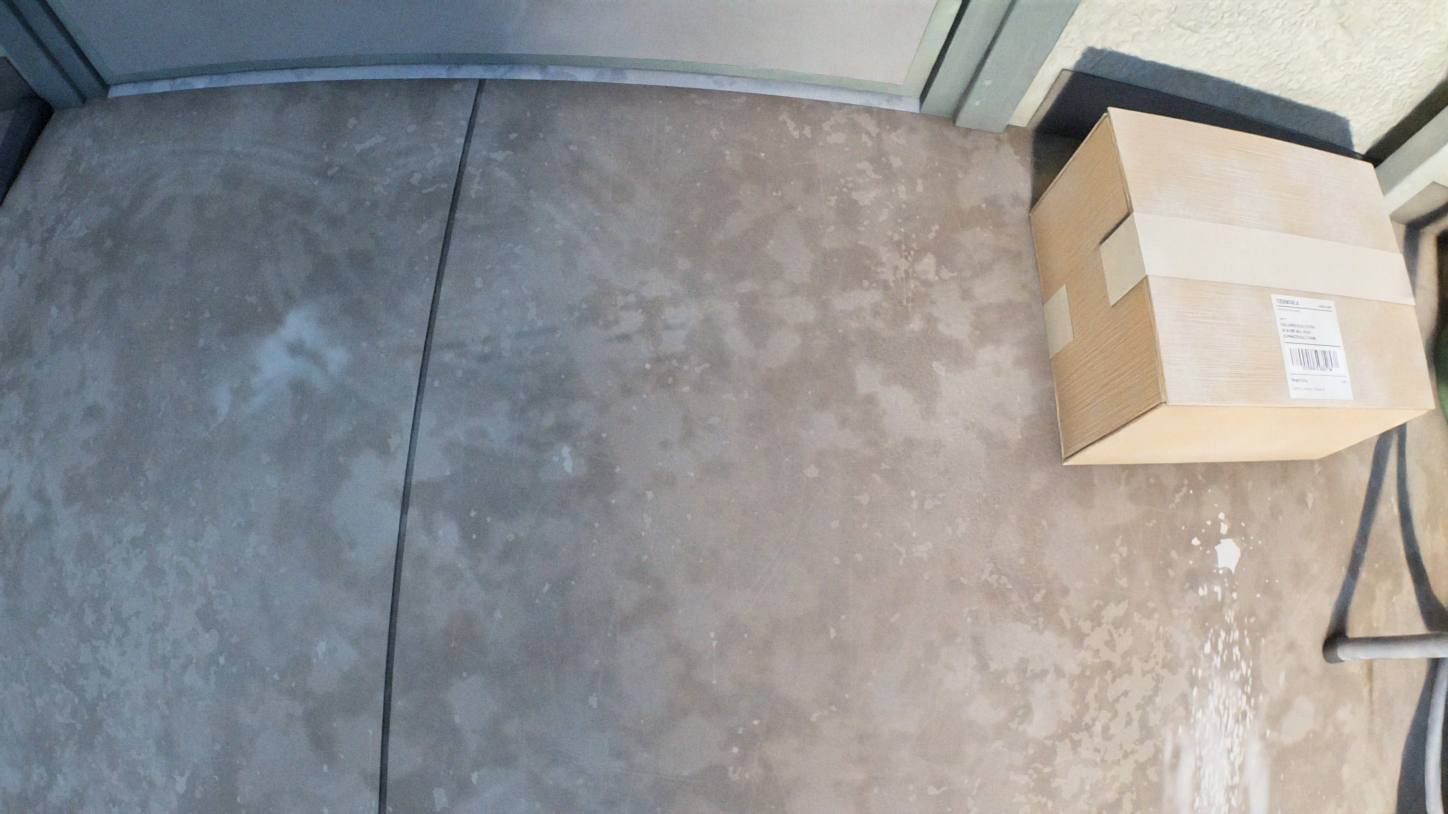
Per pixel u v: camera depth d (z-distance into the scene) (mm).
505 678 640
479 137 761
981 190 776
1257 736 652
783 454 699
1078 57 687
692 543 677
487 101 772
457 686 636
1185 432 613
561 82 782
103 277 706
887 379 721
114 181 734
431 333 714
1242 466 721
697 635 658
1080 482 707
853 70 754
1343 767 645
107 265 710
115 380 680
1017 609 676
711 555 675
